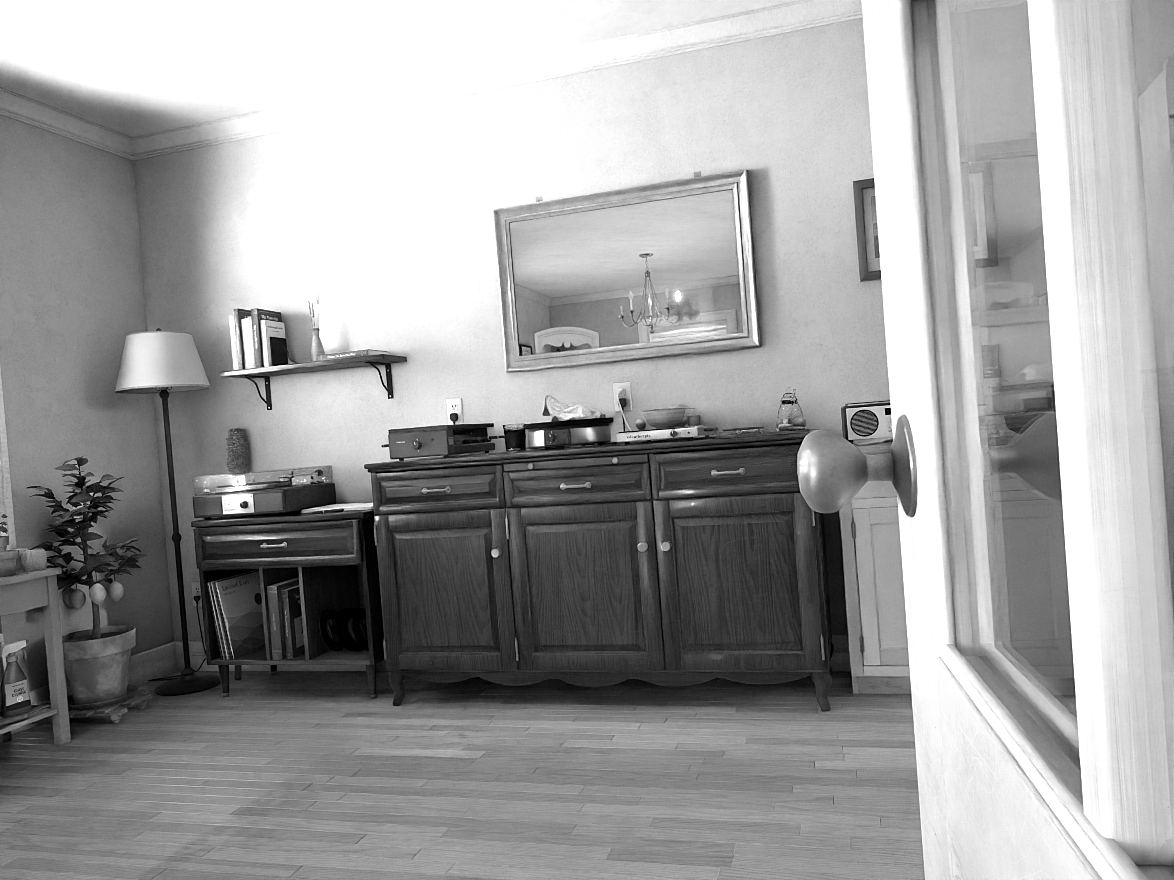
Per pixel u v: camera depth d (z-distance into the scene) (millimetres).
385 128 3772
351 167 3824
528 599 3119
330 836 2234
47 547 3346
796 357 3337
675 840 2068
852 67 3244
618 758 2611
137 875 2103
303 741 2988
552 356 3575
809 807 2187
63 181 3754
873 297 3253
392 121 3762
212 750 2968
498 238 3615
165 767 2837
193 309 4075
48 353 3624
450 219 3705
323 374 3899
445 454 3199
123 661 3442
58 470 3630
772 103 3327
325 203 3865
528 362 3607
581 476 3052
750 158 3357
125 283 4040
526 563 3118
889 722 2734
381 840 2188
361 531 3379
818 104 3281
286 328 3942
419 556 3231
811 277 3311
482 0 3040
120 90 3538
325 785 2578
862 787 2279
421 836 2194
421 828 2239
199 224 4048
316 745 2936
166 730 3231
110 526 3863
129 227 4086
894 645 2933
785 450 2854
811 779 2353
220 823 2367
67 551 3644
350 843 2186
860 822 2086
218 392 4054
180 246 4081
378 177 3790
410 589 3246
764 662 2897
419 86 3670
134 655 3929
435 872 2004
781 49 3311
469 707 3224
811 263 3309
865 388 3273
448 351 3730
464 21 3182
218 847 2221
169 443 3813
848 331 3282
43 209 3649
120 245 4028
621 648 3038
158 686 3804
